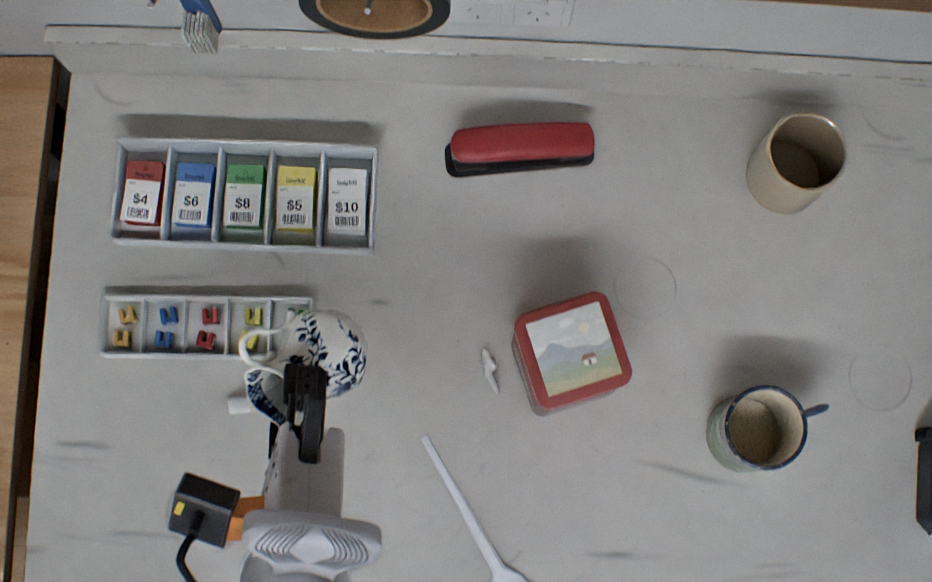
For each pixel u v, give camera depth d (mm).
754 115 1281
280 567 808
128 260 1252
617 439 1223
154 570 1199
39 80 1285
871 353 1239
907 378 1235
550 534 1207
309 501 847
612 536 1207
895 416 1228
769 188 1208
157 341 1220
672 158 1273
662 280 1251
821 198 1266
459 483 1215
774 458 1158
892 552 1204
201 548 1203
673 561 1203
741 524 1209
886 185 1269
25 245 1254
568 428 1225
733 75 1214
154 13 1170
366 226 1253
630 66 1205
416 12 928
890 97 1249
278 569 809
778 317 1245
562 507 1212
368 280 1249
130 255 1253
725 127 1279
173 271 1250
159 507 1209
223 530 866
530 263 1253
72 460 1217
